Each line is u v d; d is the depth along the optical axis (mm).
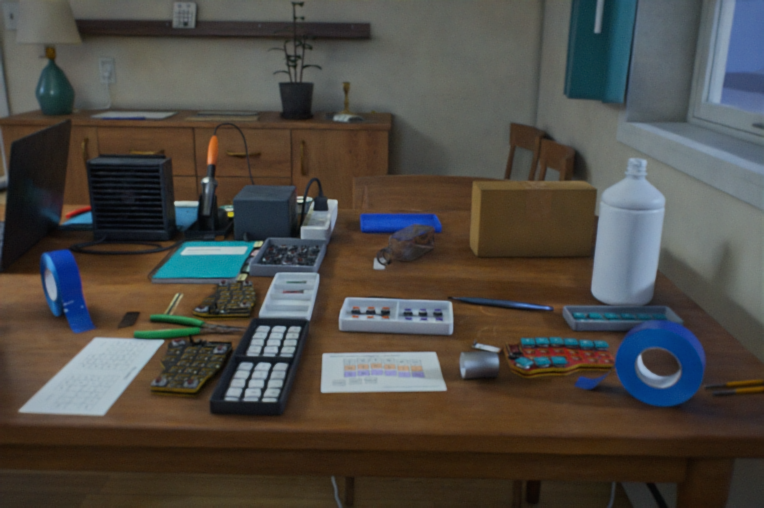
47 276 1067
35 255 1339
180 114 3137
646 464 848
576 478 855
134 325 1030
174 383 847
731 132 1772
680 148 1649
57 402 814
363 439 771
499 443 770
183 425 773
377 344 978
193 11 3176
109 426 772
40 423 774
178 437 773
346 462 853
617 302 1112
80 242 1424
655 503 1609
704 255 1534
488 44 3234
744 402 836
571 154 2451
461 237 1495
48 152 1362
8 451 855
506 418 795
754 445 766
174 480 1931
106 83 3289
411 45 3240
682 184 1655
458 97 3305
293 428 771
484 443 770
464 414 802
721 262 1456
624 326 1028
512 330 1030
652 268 1101
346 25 3208
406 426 776
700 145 1620
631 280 1096
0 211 1655
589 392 855
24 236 1314
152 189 1447
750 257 1340
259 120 2966
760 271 1303
